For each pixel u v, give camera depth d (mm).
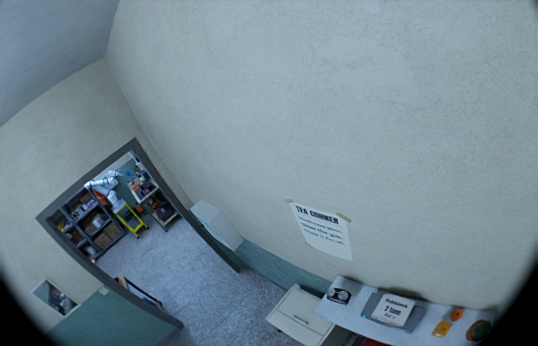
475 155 235
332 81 357
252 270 2426
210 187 1216
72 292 1041
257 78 471
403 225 417
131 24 753
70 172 1240
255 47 423
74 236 3245
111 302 1302
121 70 1226
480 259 283
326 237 675
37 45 517
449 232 330
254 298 2037
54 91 1133
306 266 1017
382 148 360
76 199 3505
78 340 861
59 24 532
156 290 2434
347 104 362
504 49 142
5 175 789
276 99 470
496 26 137
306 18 318
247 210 1026
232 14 407
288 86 427
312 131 454
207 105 684
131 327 1370
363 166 412
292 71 400
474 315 314
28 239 860
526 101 140
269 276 2011
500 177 208
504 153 193
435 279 425
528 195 165
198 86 655
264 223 985
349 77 331
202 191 1418
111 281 1373
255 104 526
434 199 328
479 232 270
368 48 283
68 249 1123
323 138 444
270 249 1225
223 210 1349
